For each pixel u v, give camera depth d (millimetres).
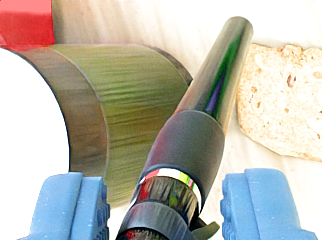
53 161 253
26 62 261
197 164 140
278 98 323
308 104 316
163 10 355
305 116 317
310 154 318
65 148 255
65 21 385
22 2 362
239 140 341
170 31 354
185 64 352
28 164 252
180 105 166
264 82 326
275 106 324
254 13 332
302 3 320
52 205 116
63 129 254
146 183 133
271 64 323
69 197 118
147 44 361
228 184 122
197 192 136
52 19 380
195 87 173
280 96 322
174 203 127
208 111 160
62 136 254
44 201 118
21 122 251
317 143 317
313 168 325
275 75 323
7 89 254
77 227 111
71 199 117
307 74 316
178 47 353
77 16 381
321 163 323
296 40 323
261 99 327
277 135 325
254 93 329
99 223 117
